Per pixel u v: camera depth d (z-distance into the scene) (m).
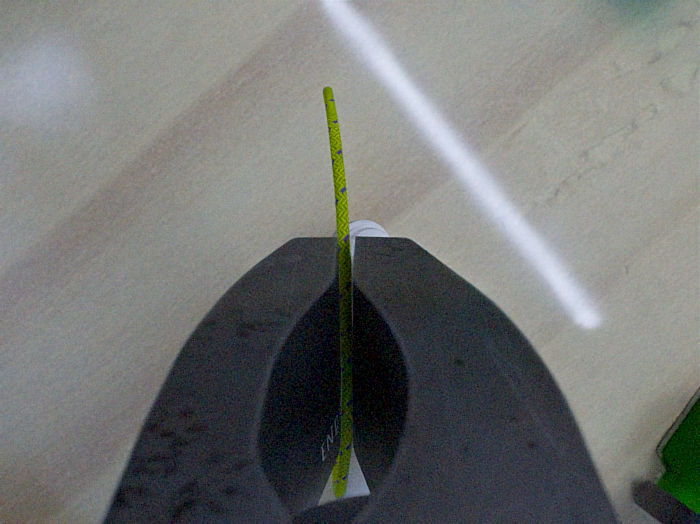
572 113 0.216
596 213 0.220
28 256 0.193
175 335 0.201
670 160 0.223
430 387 0.068
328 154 0.204
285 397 0.083
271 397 0.072
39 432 0.197
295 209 0.204
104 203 0.195
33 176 0.191
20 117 0.189
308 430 0.104
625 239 0.223
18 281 0.193
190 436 0.062
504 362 0.072
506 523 0.052
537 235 0.218
